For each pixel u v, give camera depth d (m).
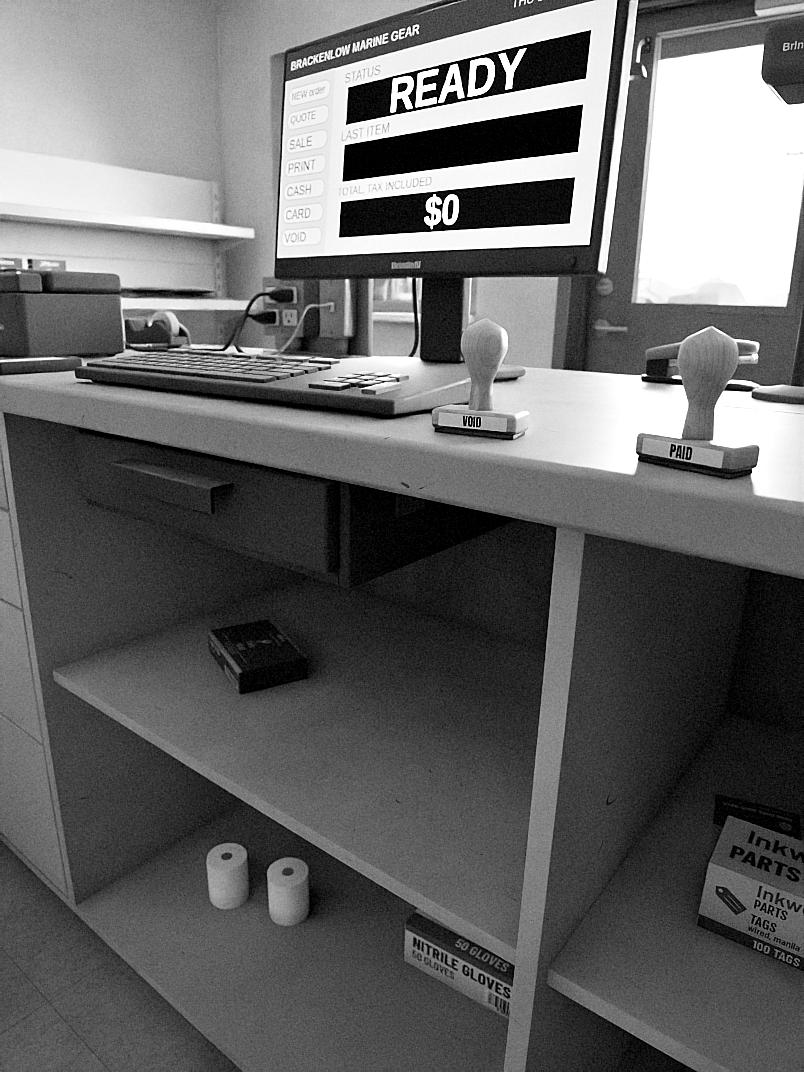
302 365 0.712
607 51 0.693
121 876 1.210
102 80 2.846
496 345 0.477
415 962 1.055
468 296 0.939
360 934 1.114
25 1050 1.026
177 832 1.293
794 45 0.563
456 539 0.713
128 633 1.131
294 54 0.966
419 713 0.952
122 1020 1.082
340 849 0.711
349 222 0.938
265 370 0.699
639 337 2.481
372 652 1.120
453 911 0.634
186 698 0.974
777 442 0.506
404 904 1.175
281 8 2.958
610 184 0.719
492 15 0.768
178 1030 1.070
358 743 0.883
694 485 0.370
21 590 0.998
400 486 0.485
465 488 0.453
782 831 0.735
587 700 0.518
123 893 1.178
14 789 1.197
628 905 0.642
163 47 3.017
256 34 3.071
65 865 1.132
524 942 0.560
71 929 1.244
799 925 0.565
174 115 3.126
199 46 3.147
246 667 0.989
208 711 0.944
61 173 2.751
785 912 0.570
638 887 0.663
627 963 0.582
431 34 0.821
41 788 1.117
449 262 0.847
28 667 1.040
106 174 2.892
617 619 0.535
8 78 2.574
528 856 0.538
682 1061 0.516
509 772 0.832
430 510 0.667
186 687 1.002
